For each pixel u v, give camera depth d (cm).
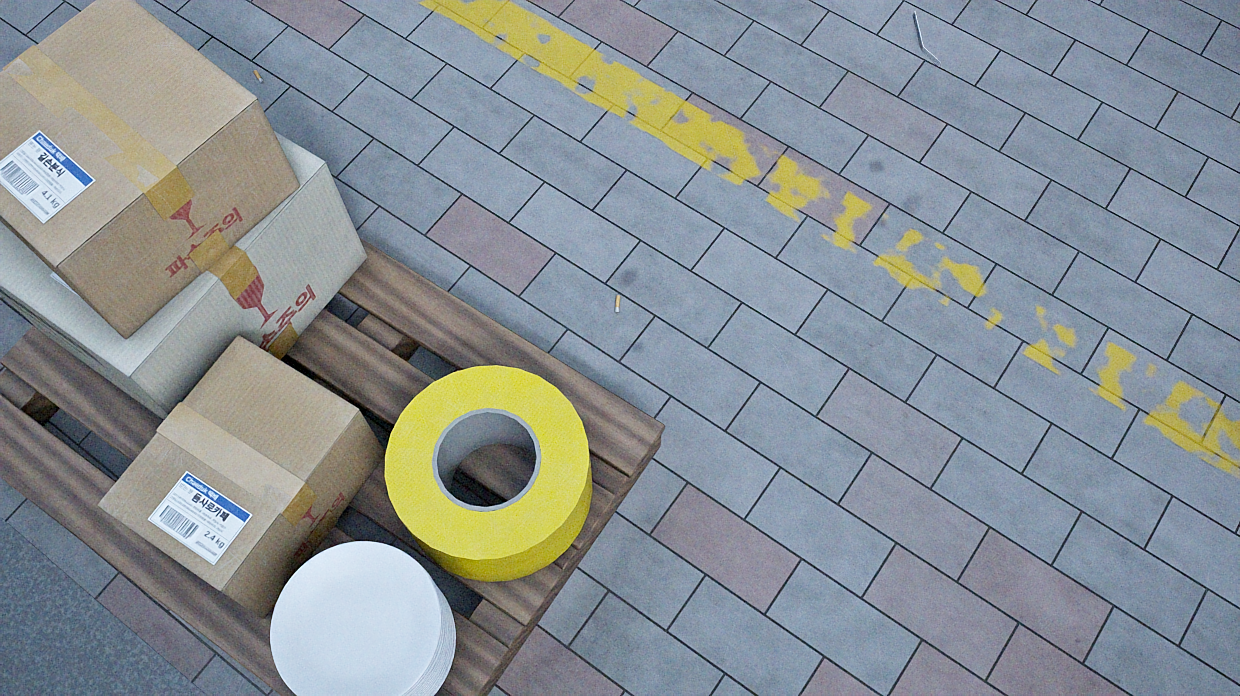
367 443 153.0
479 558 142.0
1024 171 190.2
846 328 178.3
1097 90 197.1
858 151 192.6
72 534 166.4
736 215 187.6
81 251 124.9
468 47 203.9
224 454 143.3
